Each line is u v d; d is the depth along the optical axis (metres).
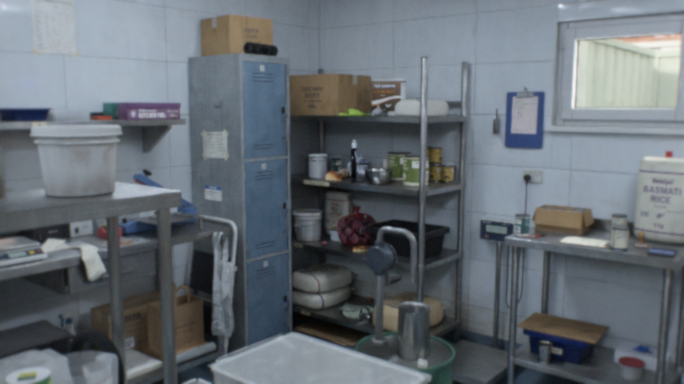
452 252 3.846
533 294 3.643
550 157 3.490
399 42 4.046
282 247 3.706
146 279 3.531
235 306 3.568
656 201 2.975
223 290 3.065
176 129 3.598
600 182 3.330
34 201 1.007
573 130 3.357
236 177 3.441
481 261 3.837
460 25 3.756
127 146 3.362
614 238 2.822
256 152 3.476
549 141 3.484
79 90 3.125
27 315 3.022
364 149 4.323
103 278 2.684
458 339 3.939
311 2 4.377
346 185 3.789
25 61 2.908
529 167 3.577
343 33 4.331
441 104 3.623
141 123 3.099
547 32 3.425
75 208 0.983
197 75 3.563
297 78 4.038
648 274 3.224
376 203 4.307
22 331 2.778
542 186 3.538
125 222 2.999
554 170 3.484
